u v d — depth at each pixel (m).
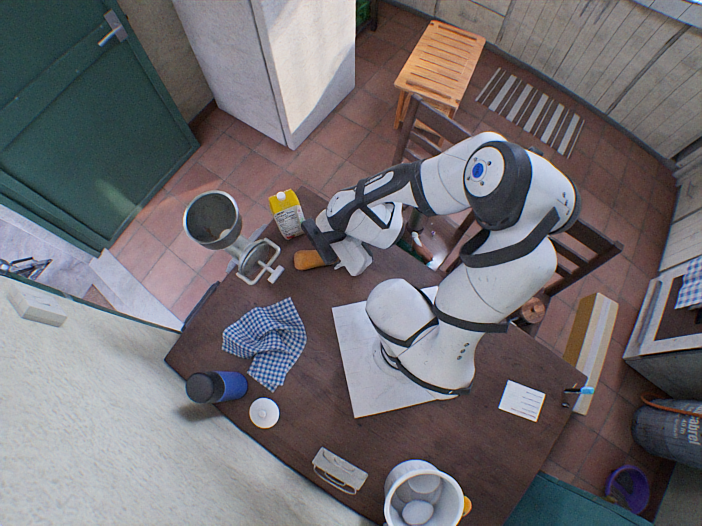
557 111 2.165
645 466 1.513
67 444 0.367
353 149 2.067
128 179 1.748
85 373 0.571
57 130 1.206
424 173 0.633
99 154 1.483
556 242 1.116
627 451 1.542
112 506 0.333
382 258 1.085
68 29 1.006
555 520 0.784
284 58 1.423
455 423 0.945
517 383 0.973
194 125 2.106
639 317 1.689
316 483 0.901
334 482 0.901
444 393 0.613
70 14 0.983
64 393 0.459
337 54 1.745
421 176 0.635
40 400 0.396
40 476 0.295
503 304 0.497
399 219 0.825
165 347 1.156
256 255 0.884
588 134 2.121
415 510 0.736
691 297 1.259
